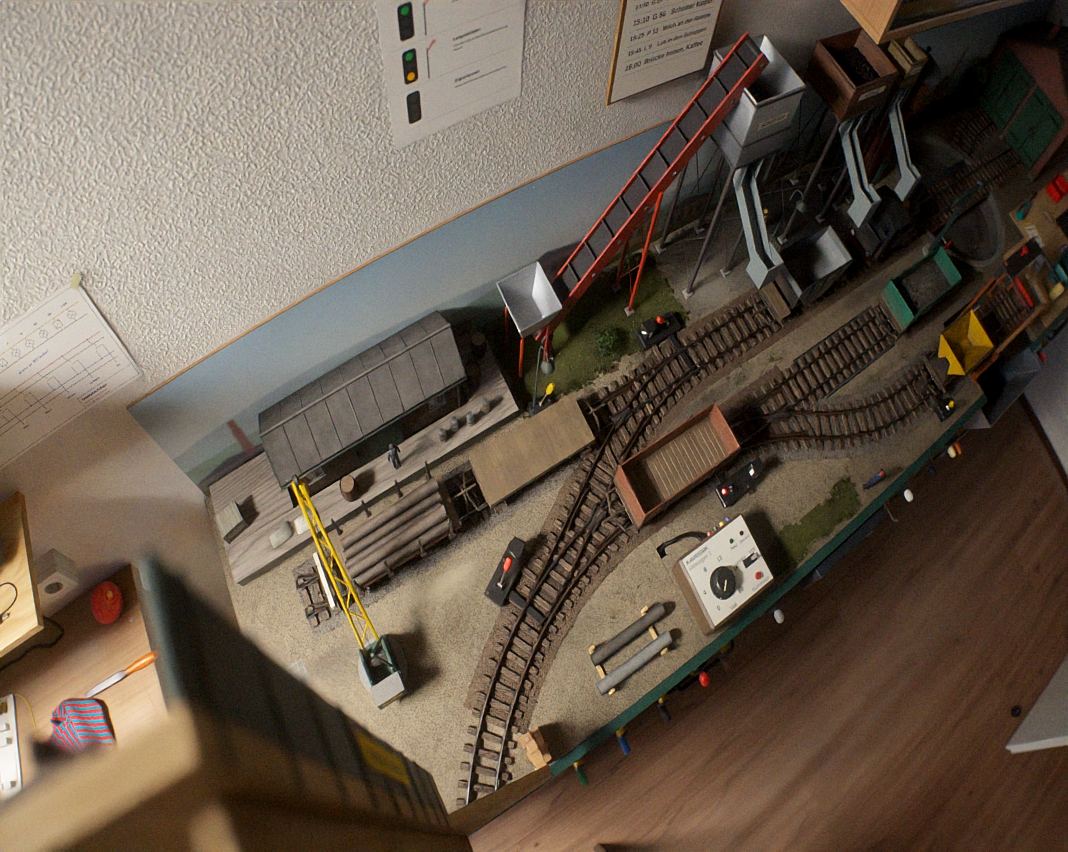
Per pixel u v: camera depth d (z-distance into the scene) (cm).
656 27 93.5
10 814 14.6
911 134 174.5
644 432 132.4
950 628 212.3
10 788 15.3
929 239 160.4
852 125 128.4
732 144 110.1
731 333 142.4
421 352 111.8
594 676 115.8
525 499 125.5
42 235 60.1
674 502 127.9
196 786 17.2
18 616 77.3
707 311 144.1
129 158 61.7
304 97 71.3
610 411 133.3
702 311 143.8
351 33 68.6
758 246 125.4
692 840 183.6
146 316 79.4
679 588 122.6
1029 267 162.3
